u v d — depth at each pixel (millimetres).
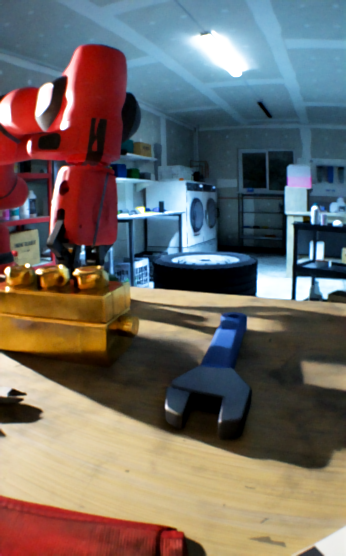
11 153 817
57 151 450
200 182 5826
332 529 124
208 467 180
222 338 320
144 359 324
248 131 7046
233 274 2103
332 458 175
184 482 169
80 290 320
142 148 4921
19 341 326
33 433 208
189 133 7227
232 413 205
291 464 176
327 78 3743
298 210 4709
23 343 325
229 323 358
